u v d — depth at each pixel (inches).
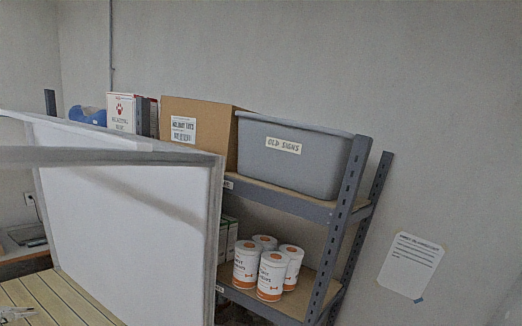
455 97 32.62
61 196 49.22
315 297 32.71
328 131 26.81
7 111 29.11
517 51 27.59
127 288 47.00
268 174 32.74
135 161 18.56
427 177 37.96
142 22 49.33
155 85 53.86
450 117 33.79
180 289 38.31
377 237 44.73
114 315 54.62
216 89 47.82
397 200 41.11
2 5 51.78
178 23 45.92
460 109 32.90
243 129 31.60
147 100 34.76
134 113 36.71
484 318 41.28
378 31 33.42
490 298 39.82
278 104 43.79
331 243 29.11
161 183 32.37
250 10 39.51
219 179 27.17
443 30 30.16
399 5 31.06
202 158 24.04
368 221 42.44
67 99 70.68
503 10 26.56
